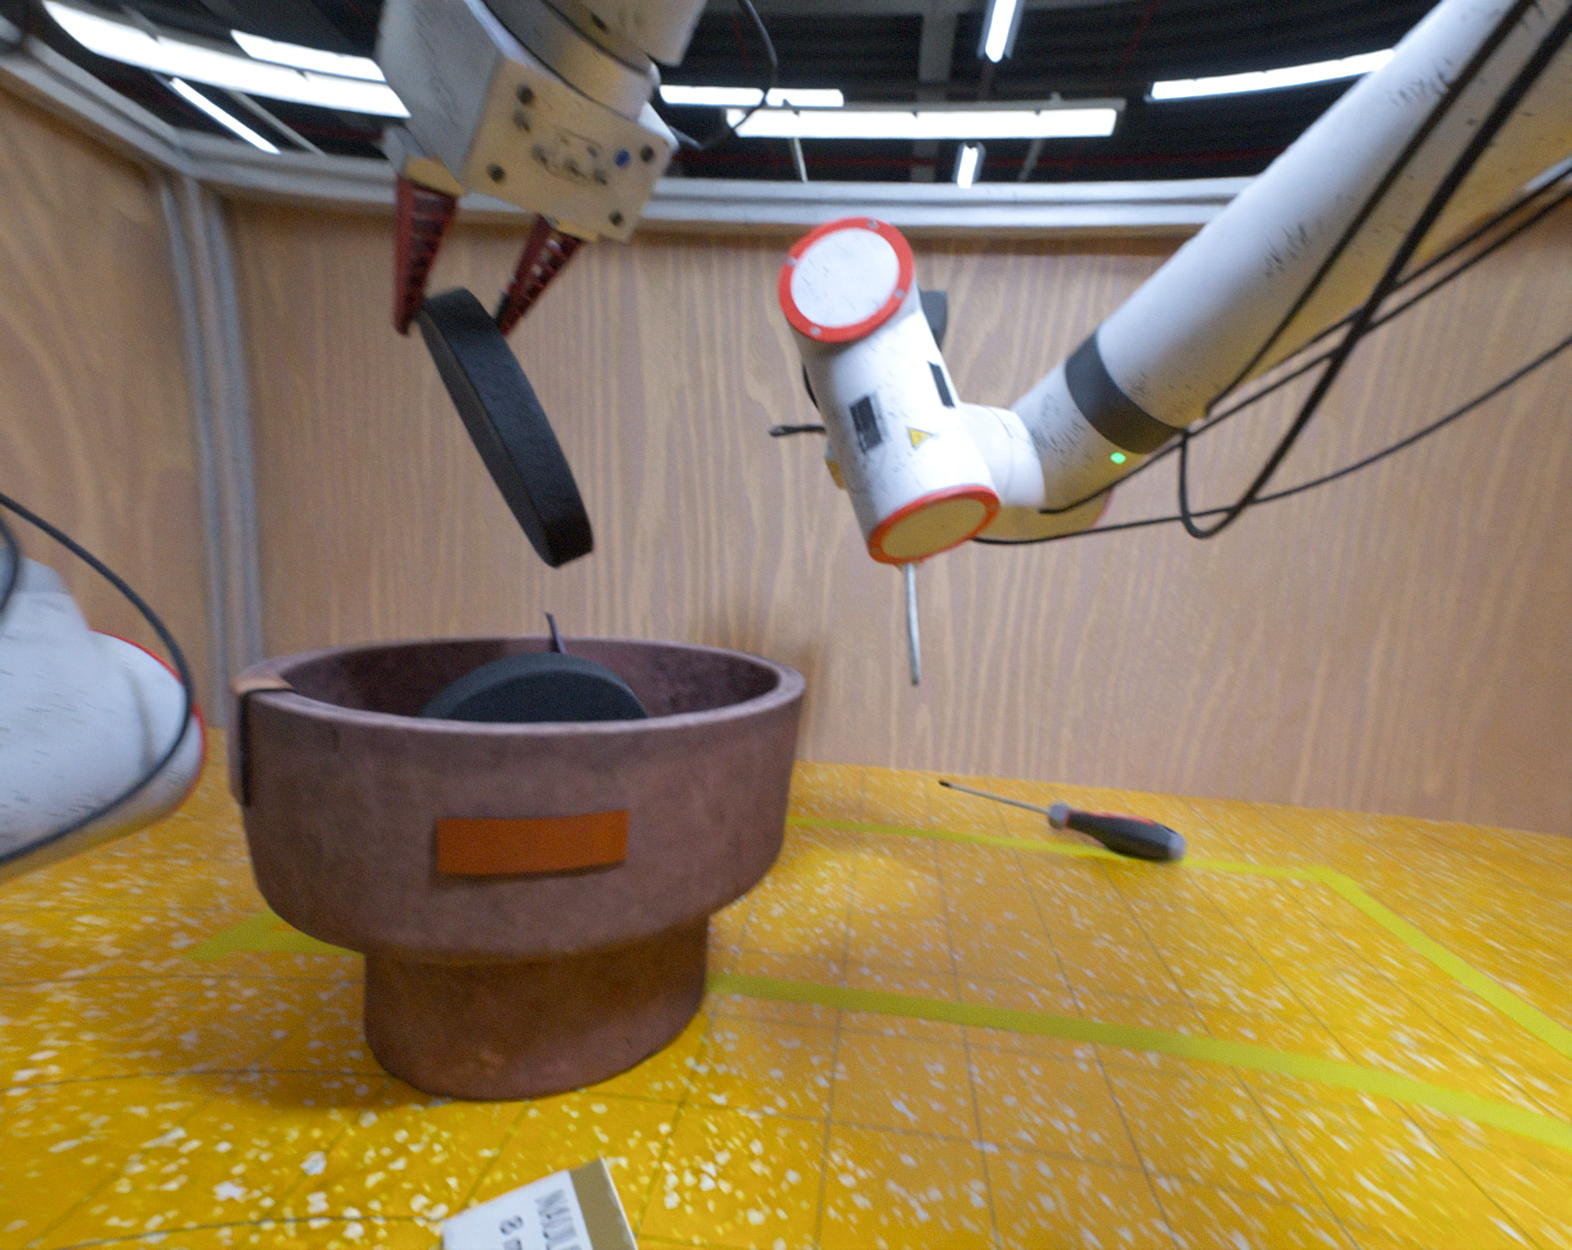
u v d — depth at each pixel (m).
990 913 0.655
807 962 0.565
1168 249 0.928
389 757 0.341
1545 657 0.948
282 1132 0.407
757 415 0.996
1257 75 6.297
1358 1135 0.450
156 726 0.434
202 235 0.998
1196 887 0.735
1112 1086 0.461
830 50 8.305
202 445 1.029
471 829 0.343
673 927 0.396
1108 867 0.765
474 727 0.343
